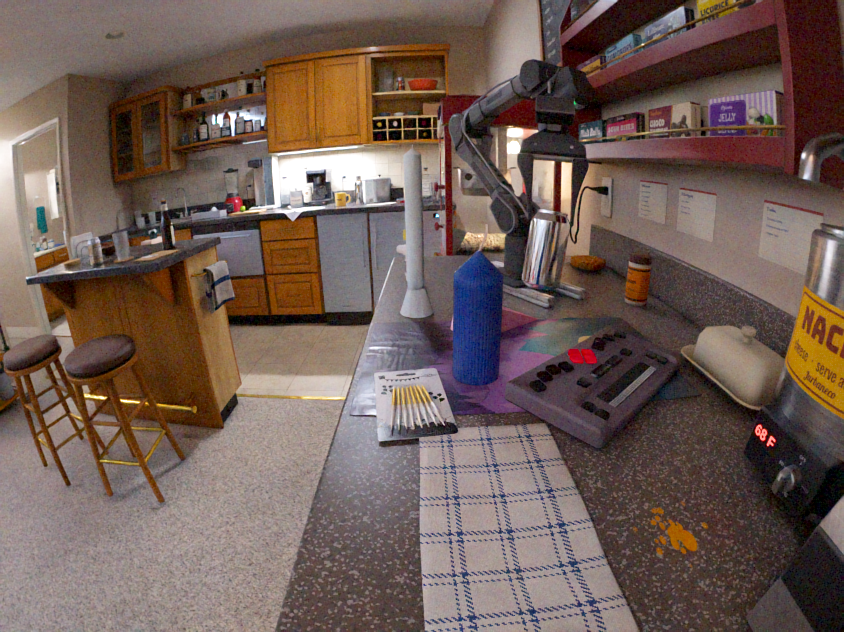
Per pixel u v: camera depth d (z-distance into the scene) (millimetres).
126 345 1233
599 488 307
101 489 1309
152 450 1339
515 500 302
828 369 192
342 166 3264
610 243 1012
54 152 3537
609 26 713
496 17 2257
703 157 442
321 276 3007
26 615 622
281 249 2921
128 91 2940
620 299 780
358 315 3114
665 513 265
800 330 236
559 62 1243
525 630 186
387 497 316
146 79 2912
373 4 2319
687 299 662
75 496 1225
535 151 646
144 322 1651
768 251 446
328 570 243
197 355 1699
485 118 831
